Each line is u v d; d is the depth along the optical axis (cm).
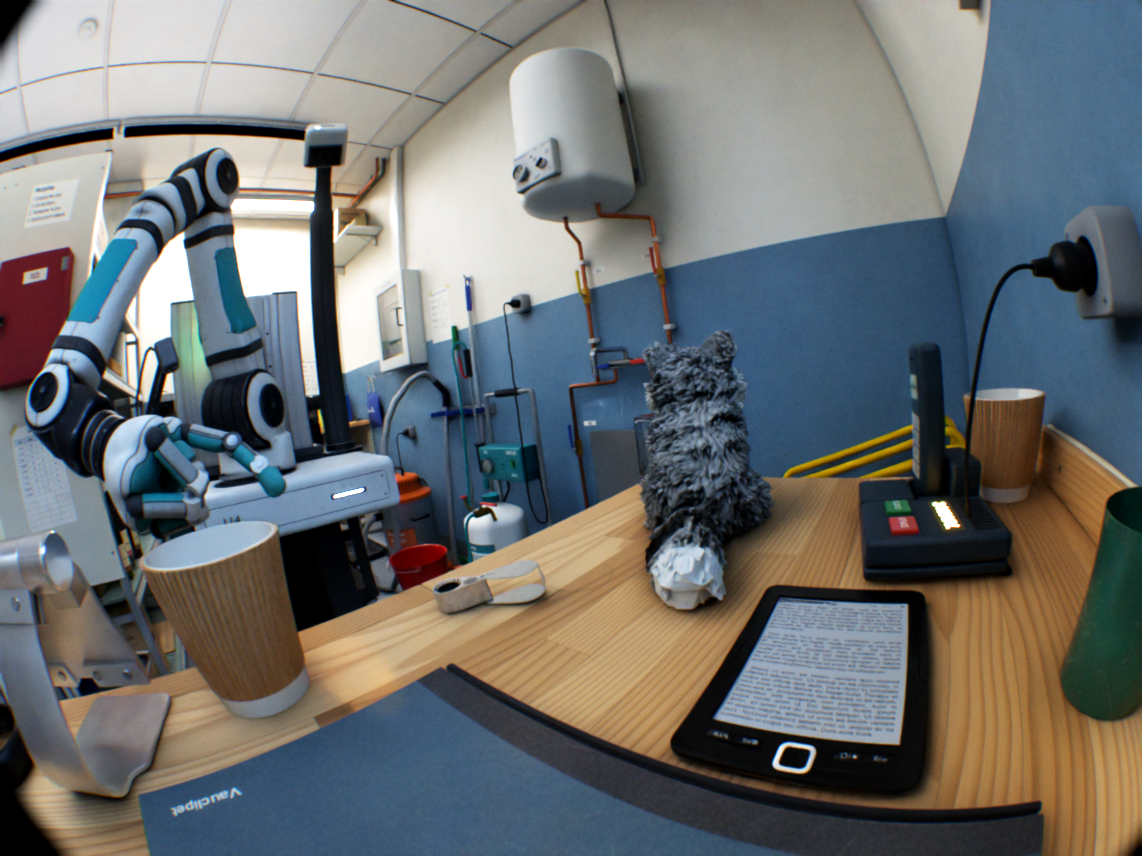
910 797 9.1
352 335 315.0
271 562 19.9
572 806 11.6
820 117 98.2
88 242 57.2
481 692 19.2
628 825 10.5
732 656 21.7
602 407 166.4
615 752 14.6
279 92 142.1
